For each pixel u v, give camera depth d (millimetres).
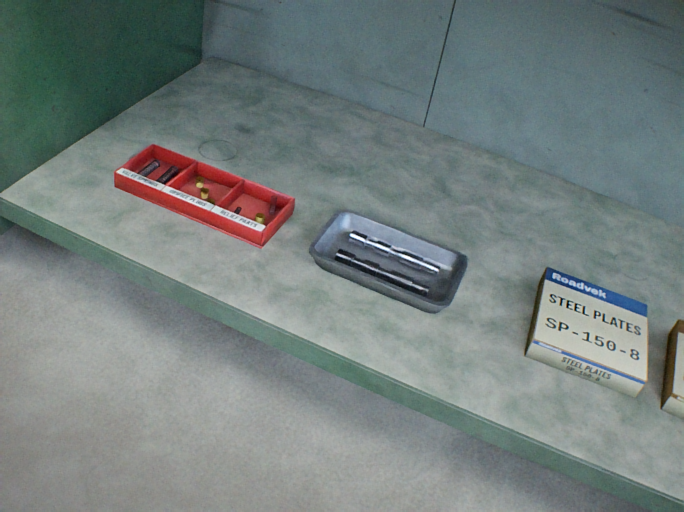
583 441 765
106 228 987
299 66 1448
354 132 1278
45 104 1048
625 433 778
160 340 1071
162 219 1016
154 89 1325
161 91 1329
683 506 706
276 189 1106
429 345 870
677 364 830
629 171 1212
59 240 1002
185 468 897
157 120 1239
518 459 952
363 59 1368
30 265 1171
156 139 1188
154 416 958
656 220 1167
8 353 1014
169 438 932
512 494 904
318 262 955
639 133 1165
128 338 1067
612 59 1122
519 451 787
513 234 1080
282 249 991
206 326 1105
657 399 825
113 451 904
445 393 810
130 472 882
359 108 1356
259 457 923
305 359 880
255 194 1071
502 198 1159
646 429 784
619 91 1145
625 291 995
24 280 1141
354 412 999
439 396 805
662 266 1057
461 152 1266
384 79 1370
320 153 1206
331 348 851
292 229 1029
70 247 997
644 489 722
